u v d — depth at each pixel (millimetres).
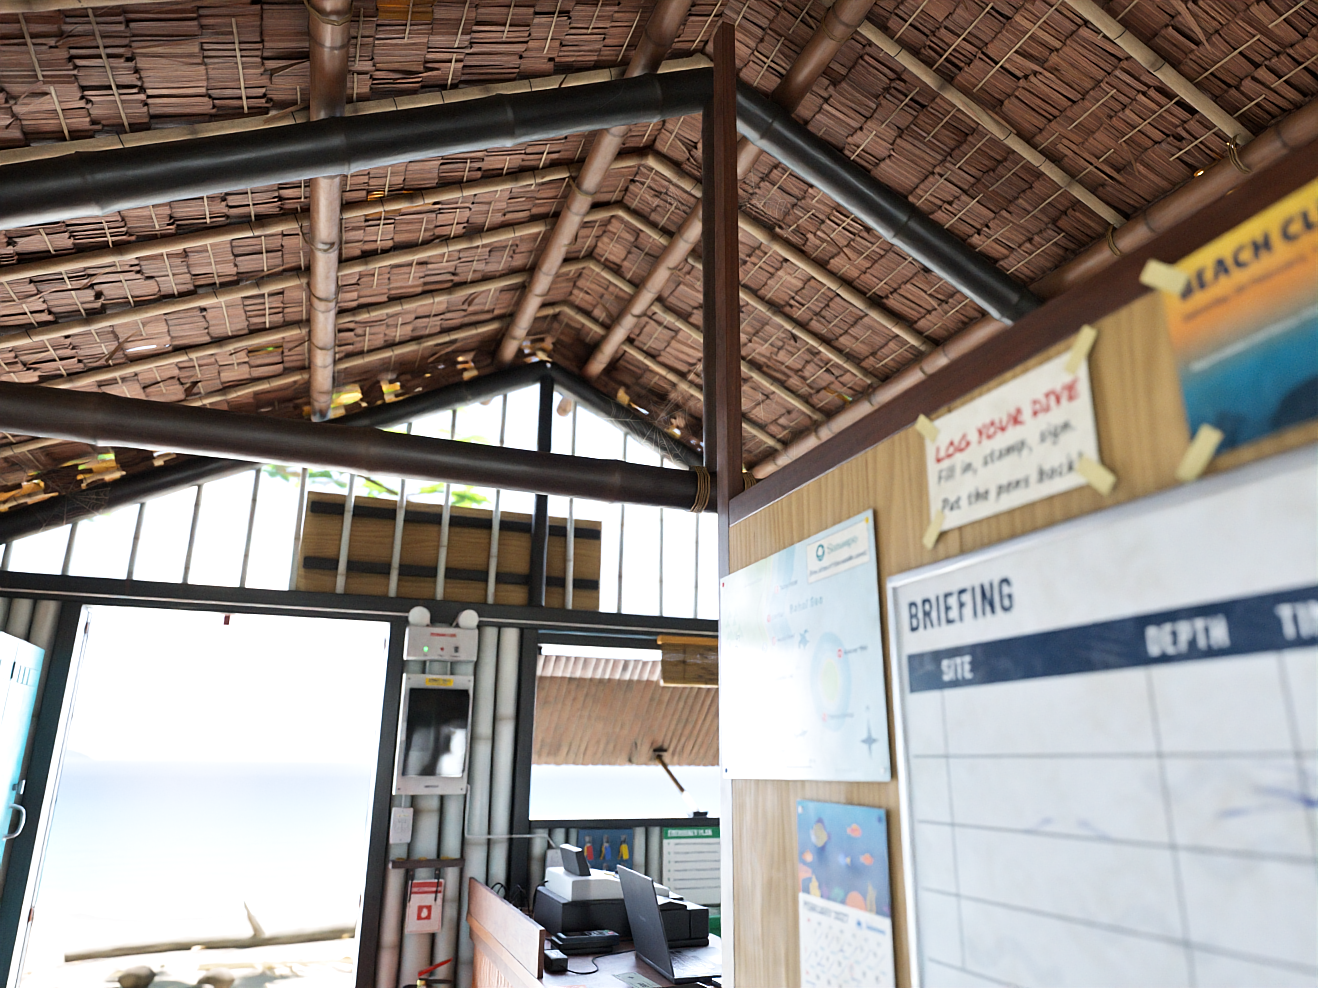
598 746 3956
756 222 2803
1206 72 1875
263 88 1822
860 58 2190
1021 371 913
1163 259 764
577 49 2146
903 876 1001
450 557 3590
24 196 1560
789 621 1304
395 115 1854
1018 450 897
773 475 1416
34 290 2135
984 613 907
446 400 3639
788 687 1285
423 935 3120
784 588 1329
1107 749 748
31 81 1580
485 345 3843
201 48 1676
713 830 3560
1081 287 849
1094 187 2222
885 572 1099
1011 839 839
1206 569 682
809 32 2199
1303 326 639
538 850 3330
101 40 1559
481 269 3054
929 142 2312
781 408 3645
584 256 3316
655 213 2983
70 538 3079
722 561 1566
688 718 3997
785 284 3002
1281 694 618
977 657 910
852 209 2327
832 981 1100
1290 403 642
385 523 3535
